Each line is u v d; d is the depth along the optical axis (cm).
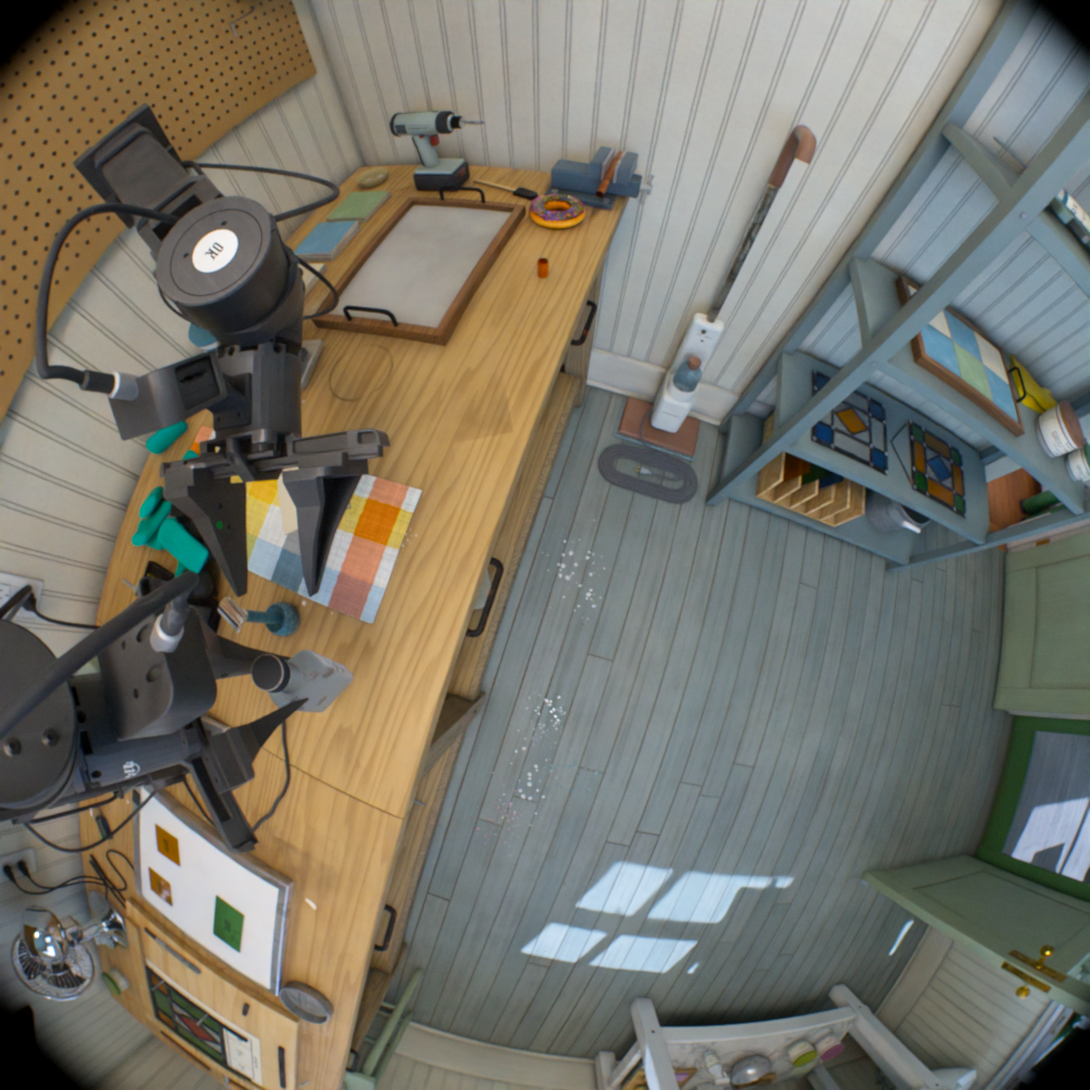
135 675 9.7
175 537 40.0
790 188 57.0
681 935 104.1
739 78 38.7
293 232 67.0
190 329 46.8
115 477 47.7
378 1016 87.1
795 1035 67.1
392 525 49.8
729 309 97.5
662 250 86.5
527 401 54.1
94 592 46.5
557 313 57.9
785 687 126.6
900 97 27.0
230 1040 23.9
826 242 65.1
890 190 44.1
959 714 120.9
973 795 110.3
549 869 112.1
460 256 59.7
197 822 38.0
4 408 21.9
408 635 47.0
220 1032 23.9
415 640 46.9
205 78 23.8
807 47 27.4
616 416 148.8
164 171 13.3
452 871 111.1
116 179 11.9
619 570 135.9
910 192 40.4
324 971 34.1
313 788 42.0
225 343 17.2
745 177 59.1
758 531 139.4
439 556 49.2
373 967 83.0
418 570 48.8
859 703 124.4
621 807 117.7
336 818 41.2
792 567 136.5
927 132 29.9
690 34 33.2
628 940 104.1
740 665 128.6
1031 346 52.3
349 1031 30.6
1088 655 72.9
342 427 53.3
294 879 38.3
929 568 136.6
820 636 130.7
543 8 33.2
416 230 61.8
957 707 121.8
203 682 11.4
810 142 35.6
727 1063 65.4
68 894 25.9
